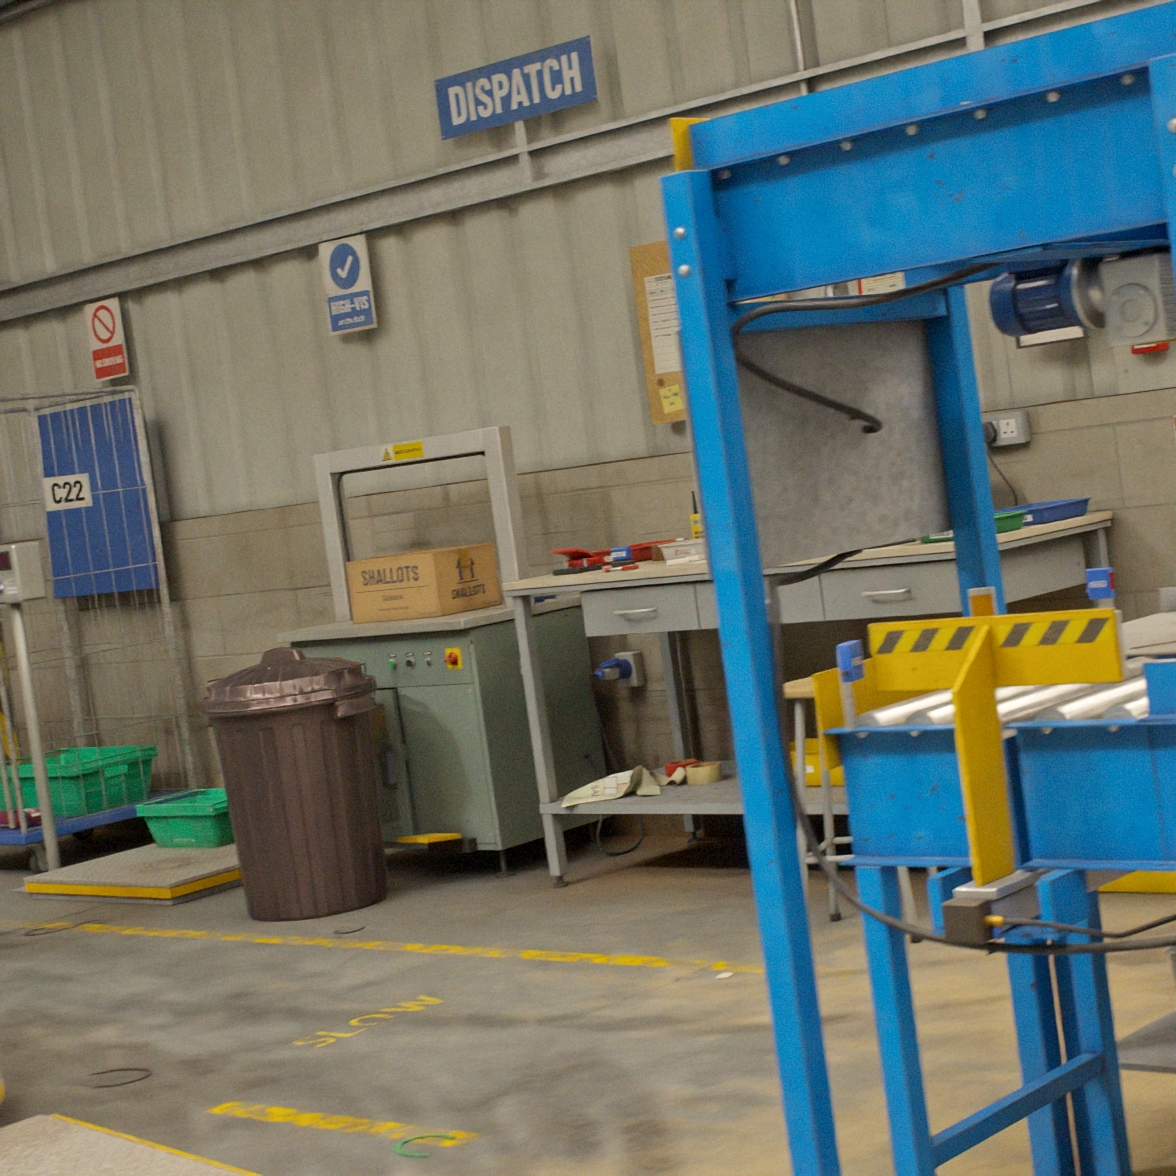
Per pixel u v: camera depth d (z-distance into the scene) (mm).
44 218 9297
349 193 8002
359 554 8203
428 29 7766
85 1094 5076
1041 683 2872
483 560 7408
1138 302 3023
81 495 8540
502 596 7760
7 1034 5799
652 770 7160
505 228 7634
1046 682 2867
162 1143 4594
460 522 7846
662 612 6379
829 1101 3152
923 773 3030
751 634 3092
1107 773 2848
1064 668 2847
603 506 7408
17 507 9696
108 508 8963
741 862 6783
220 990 5984
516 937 6148
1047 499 6330
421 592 7279
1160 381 6060
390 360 8056
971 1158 3827
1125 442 6150
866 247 2982
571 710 7298
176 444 8900
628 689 7439
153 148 8783
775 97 6823
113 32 8830
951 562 5733
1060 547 6087
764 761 3098
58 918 7438
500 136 7614
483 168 7638
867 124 2955
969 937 2826
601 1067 4719
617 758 7510
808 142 2987
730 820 7227
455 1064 4903
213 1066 5175
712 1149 4069
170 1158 4327
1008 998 4823
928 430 3519
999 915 2813
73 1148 4417
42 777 8108
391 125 7942
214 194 8604
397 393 8054
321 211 8183
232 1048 5323
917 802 3043
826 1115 3145
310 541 8367
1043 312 3116
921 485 3496
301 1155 4378
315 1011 5590
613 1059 4769
